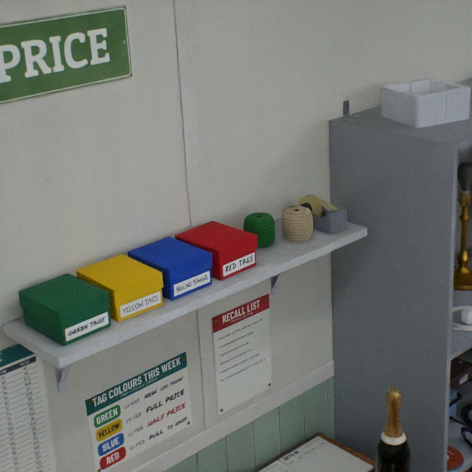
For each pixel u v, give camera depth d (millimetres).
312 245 2160
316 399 2632
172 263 1908
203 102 2084
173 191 2084
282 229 2199
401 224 2303
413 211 2262
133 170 1991
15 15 1716
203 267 1944
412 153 2214
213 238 2032
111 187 1961
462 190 2653
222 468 2417
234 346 2342
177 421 2262
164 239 2042
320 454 2532
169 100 2015
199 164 2111
